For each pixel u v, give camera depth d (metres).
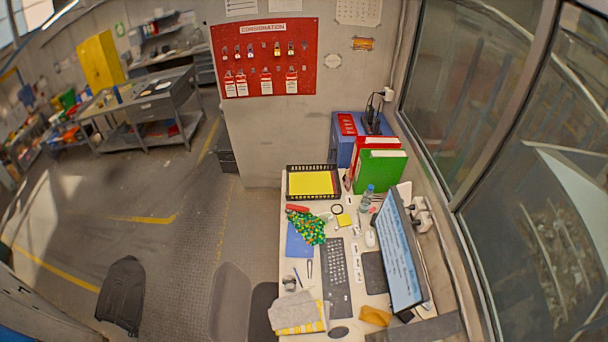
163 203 2.174
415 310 0.890
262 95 1.568
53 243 1.527
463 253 0.751
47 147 2.350
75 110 2.295
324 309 0.902
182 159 2.671
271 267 1.780
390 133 1.507
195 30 3.315
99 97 2.332
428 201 1.047
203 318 1.416
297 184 1.431
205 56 3.582
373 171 1.245
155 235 1.892
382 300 0.942
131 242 1.796
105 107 2.143
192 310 1.448
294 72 1.425
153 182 2.381
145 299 1.428
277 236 1.988
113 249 1.700
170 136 2.729
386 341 0.574
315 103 1.652
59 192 2.127
